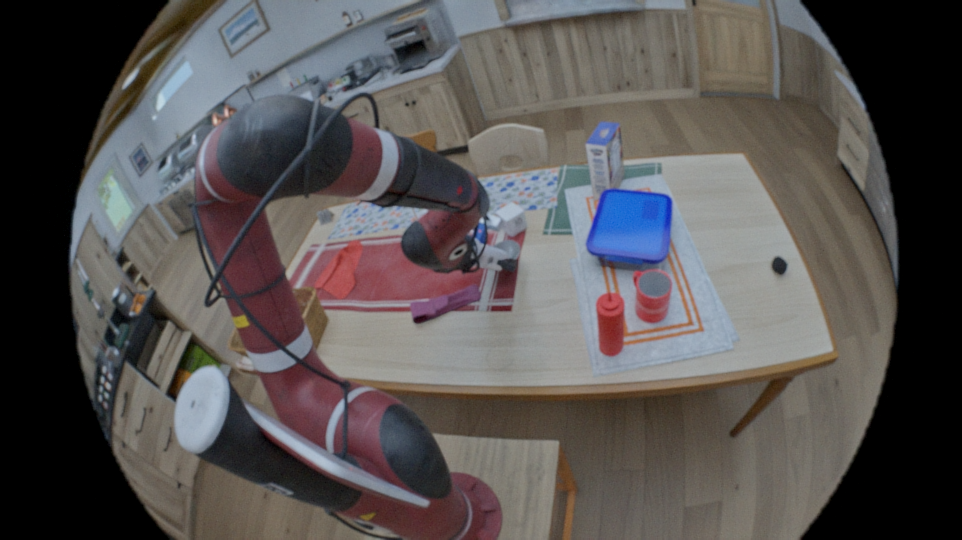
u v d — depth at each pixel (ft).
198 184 1.120
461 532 1.740
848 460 2.083
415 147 1.462
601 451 4.176
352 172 1.168
